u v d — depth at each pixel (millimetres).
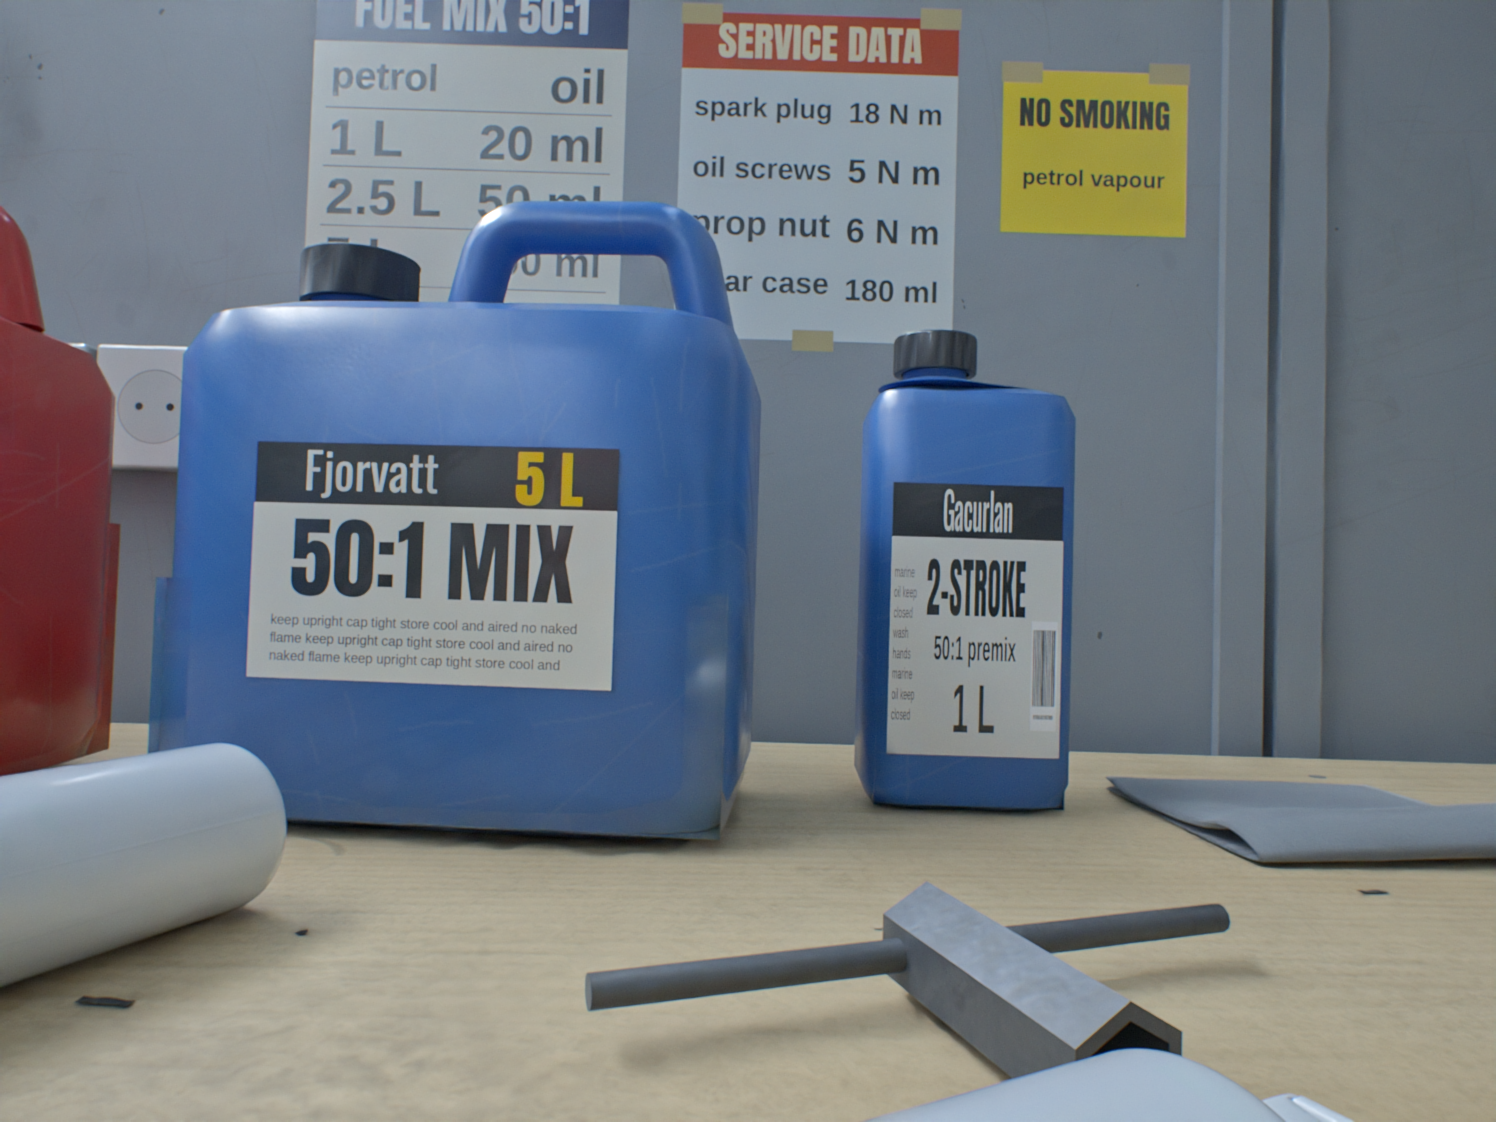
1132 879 354
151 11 687
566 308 380
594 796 363
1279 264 678
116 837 243
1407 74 688
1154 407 680
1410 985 264
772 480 678
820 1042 221
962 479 446
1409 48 688
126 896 244
